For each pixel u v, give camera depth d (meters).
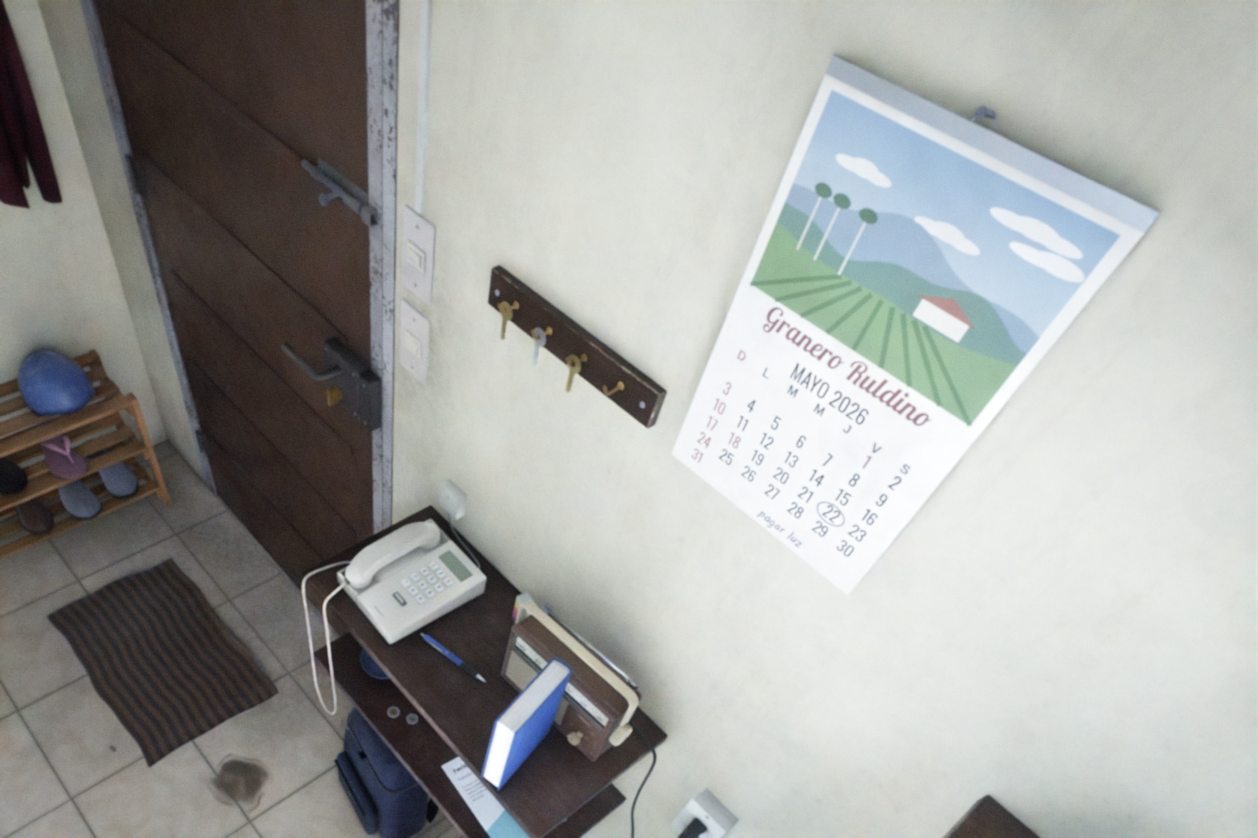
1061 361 0.589
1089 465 0.609
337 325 1.404
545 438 1.110
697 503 0.948
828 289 0.683
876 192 0.616
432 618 1.314
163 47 1.381
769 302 0.732
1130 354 0.555
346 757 1.938
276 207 1.360
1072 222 0.533
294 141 1.217
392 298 1.221
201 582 2.416
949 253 0.599
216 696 2.203
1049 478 0.636
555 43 0.781
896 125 0.583
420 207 1.055
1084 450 0.607
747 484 0.859
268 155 1.295
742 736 1.108
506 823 1.414
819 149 0.632
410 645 1.299
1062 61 0.506
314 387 1.607
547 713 1.119
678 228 0.780
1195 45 0.459
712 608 1.022
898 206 0.609
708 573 0.995
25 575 2.377
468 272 1.057
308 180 1.242
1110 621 0.655
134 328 2.364
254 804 2.052
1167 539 0.594
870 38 0.579
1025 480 0.651
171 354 2.217
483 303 1.066
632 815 1.338
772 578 0.917
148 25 1.383
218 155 1.425
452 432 1.290
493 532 1.350
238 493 2.397
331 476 1.773
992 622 0.736
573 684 1.122
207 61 1.294
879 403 0.700
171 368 2.282
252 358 1.780
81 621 2.299
